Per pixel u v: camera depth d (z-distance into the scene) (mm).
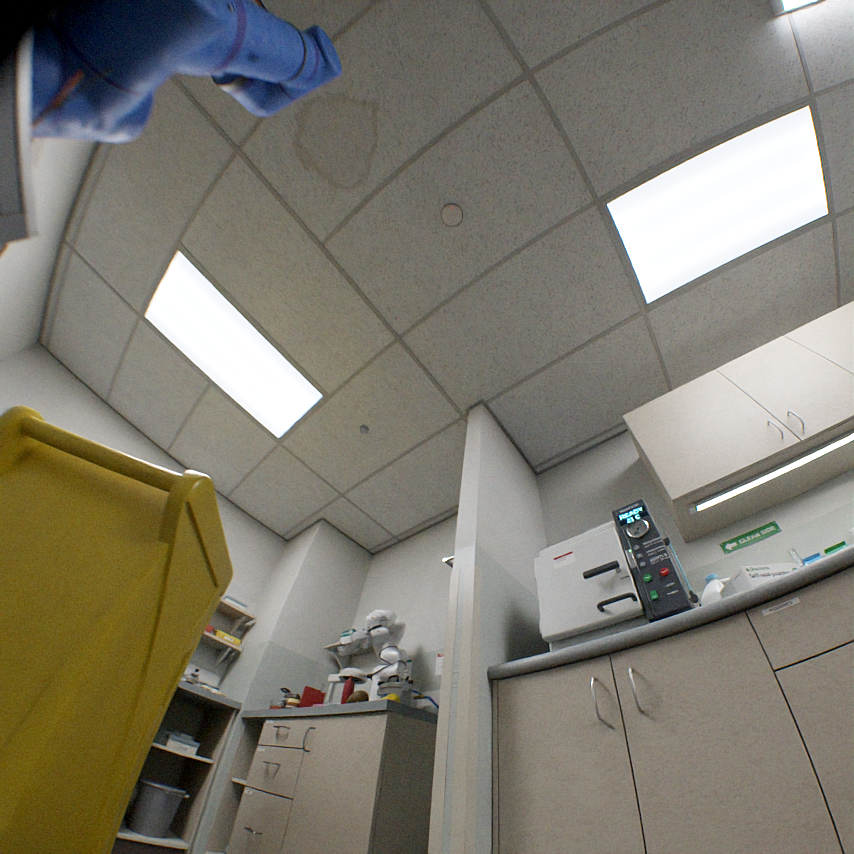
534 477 2324
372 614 1598
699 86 896
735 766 474
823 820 337
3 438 616
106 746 596
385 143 1111
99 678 573
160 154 986
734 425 1255
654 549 892
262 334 1668
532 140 1114
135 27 157
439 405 2017
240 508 2639
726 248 1354
